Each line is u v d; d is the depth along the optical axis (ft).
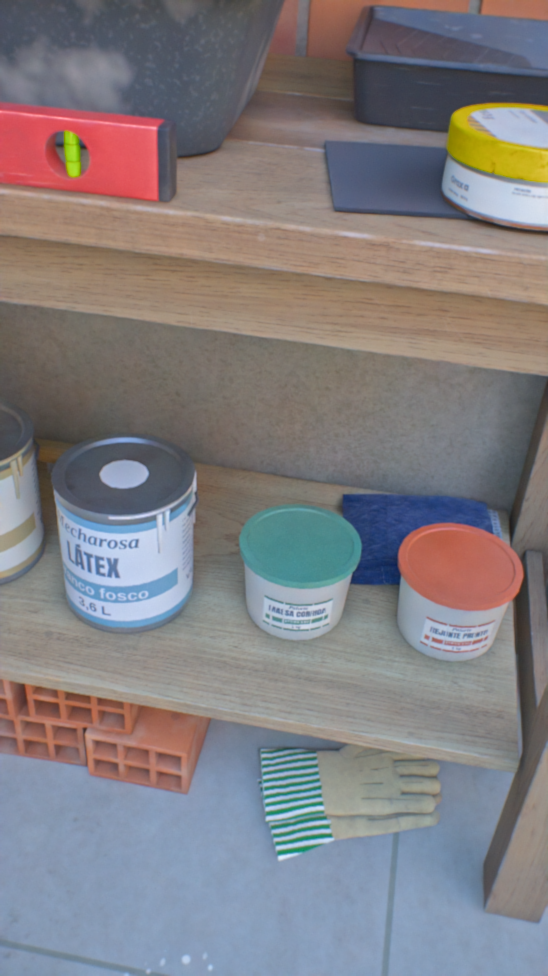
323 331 2.364
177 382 4.582
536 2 3.362
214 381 4.542
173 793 4.069
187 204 2.152
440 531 3.848
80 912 3.606
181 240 2.150
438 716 3.506
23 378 4.737
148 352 4.509
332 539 3.761
